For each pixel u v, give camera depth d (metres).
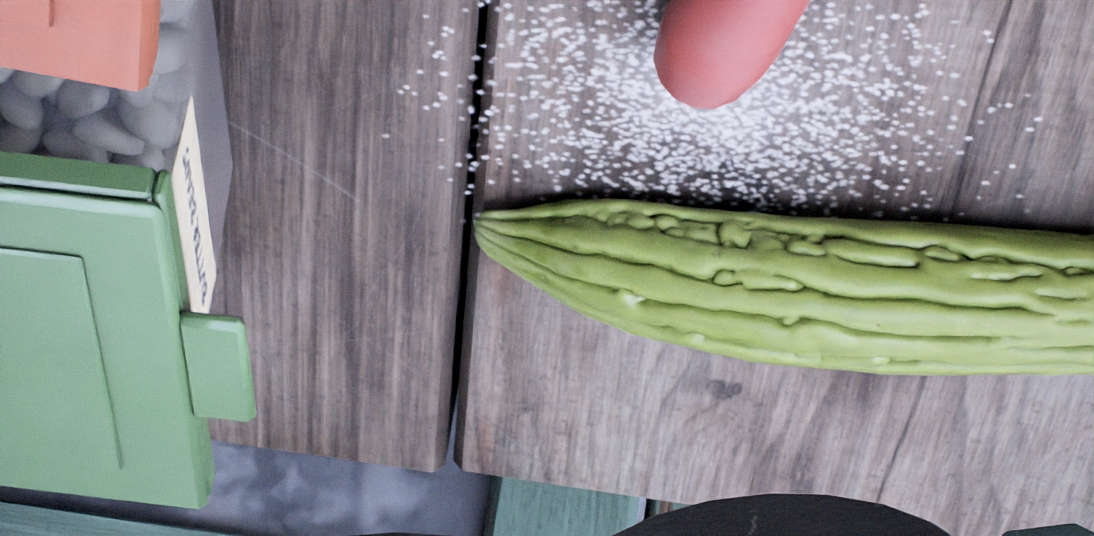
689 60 0.686
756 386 0.839
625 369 0.841
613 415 0.861
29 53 0.607
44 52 0.606
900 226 0.751
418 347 0.846
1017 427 0.839
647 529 0.119
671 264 0.753
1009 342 0.741
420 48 0.738
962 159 0.745
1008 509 0.875
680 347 0.829
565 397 0.857
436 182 0.782
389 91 0.753
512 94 0.747
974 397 0.830
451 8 0.724
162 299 0.673
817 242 0.750
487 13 0.728
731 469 0.877
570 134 0.757
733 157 0.756
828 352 0.750
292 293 0.832
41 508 0.944
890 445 0.855
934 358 0.748
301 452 0.901
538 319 0.826
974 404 0.833
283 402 0.879
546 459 0.885
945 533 0.117
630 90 0.740
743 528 0.118
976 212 0.762
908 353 0.747
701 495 0.891
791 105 0.737
